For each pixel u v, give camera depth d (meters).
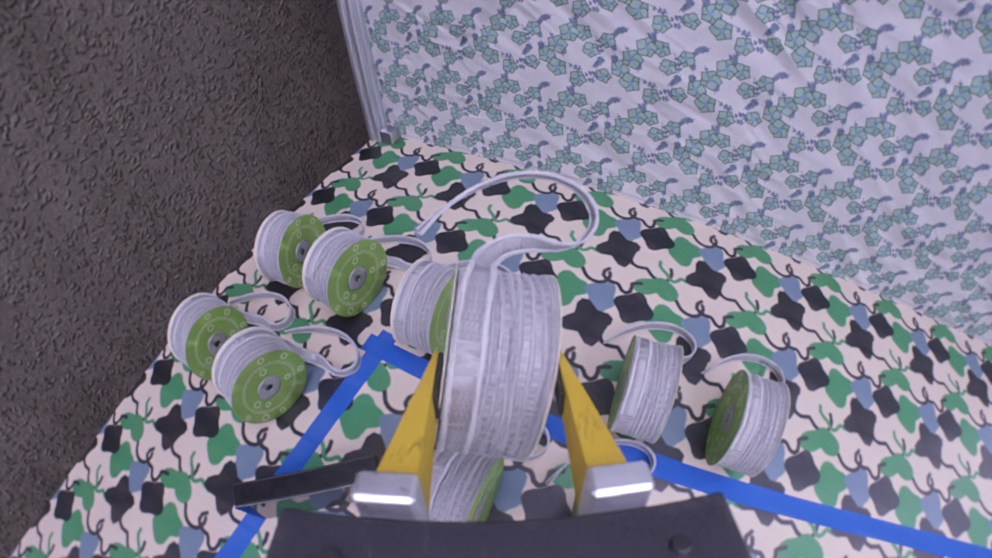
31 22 0.301
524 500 0.377
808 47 0.348
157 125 0.558
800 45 0.353
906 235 0.408
